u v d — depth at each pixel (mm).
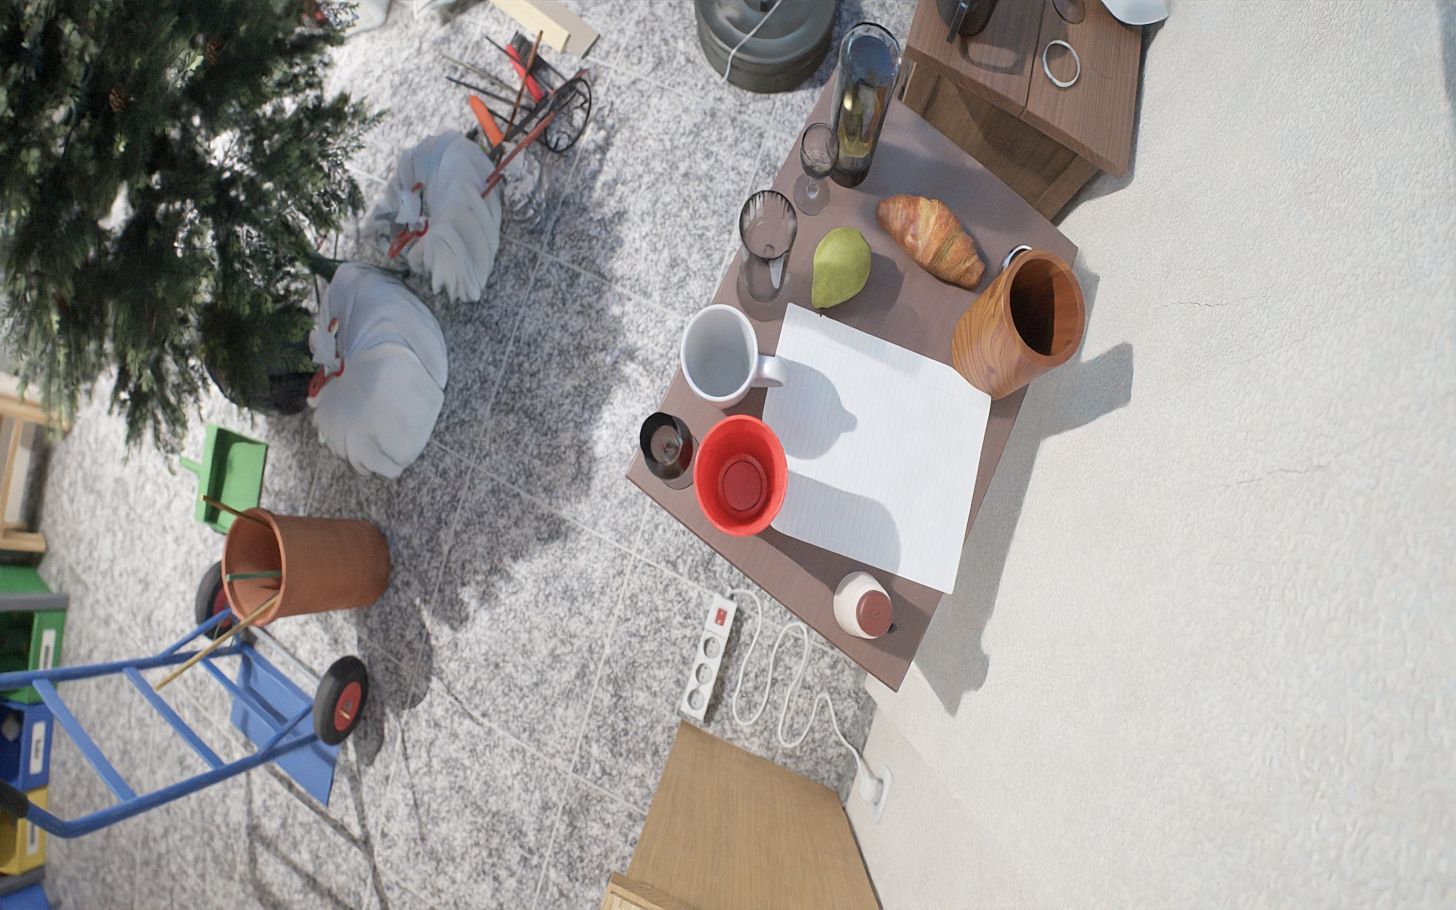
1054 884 471
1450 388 218
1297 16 450
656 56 1619
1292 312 418
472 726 1429
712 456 683
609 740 1433
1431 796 176
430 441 1502
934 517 754
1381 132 329
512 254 1555
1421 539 222
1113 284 794
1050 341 667
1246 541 373
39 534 1444
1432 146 275
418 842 1392
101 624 1421
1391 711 215
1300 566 313
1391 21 319
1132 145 818
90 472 1474
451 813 1403
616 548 1481
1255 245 486
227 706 1412
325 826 1387
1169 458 502
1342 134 376
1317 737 261
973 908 665
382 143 1590
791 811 1183
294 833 1380
